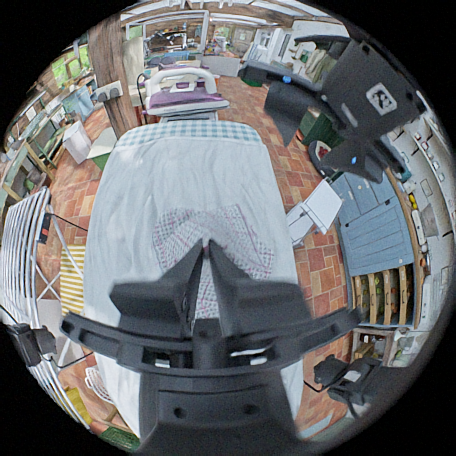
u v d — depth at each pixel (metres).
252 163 0.293
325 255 1.291
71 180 1.136
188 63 1.073
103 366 0.121
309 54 1.152
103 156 0.765
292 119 0.081
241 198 0.267
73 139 0.896
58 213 0.985
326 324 0.058
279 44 1.762
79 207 1.065
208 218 0.190
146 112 0.317
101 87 0.304
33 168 0.642
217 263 0.086
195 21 0.882
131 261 0.204
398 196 0.587
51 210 0.272
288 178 1.526
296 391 0.151
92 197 1.125
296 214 1.336
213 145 0.303
